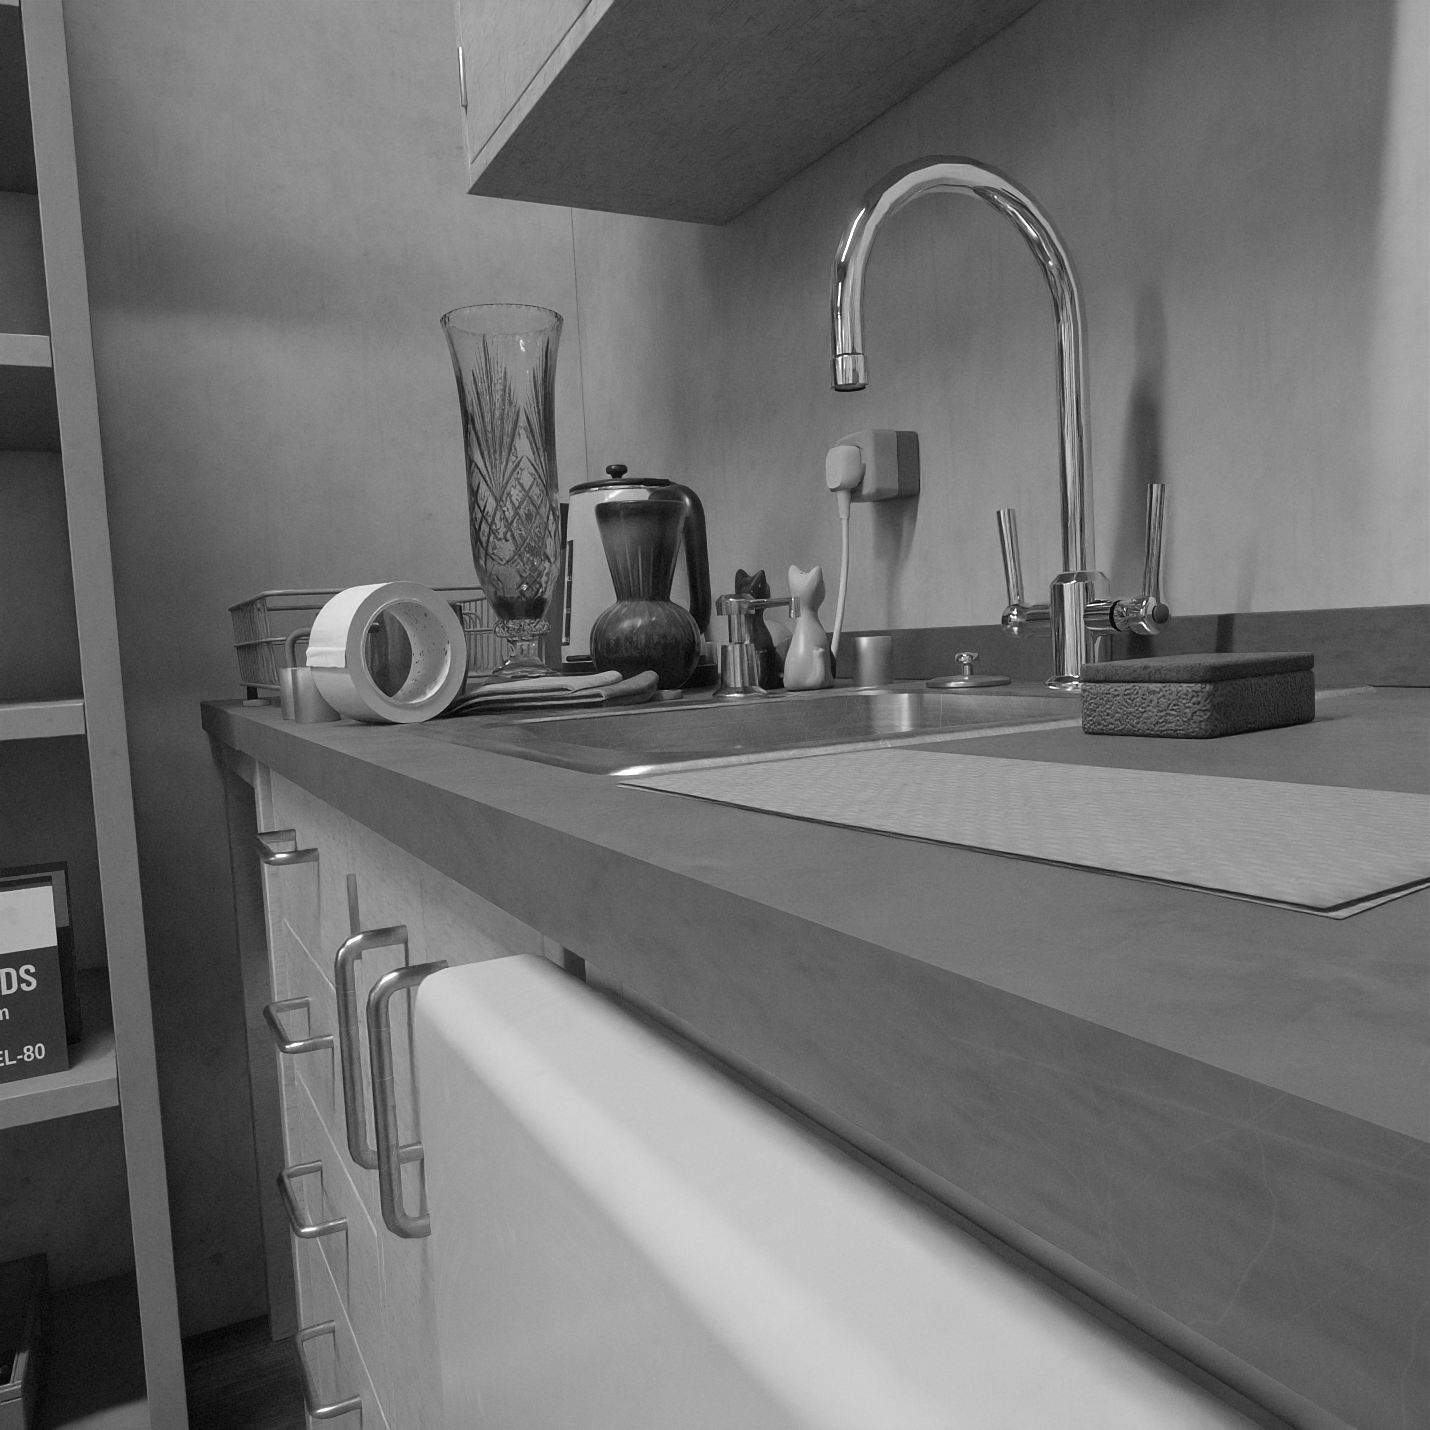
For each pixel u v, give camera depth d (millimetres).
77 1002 1293
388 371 1751
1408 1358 122
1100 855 258
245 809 1607
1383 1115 125
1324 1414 171
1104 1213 159
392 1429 869
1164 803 324
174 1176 1656
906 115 1120
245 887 1611
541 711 929
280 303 1678
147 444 1607
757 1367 190
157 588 1619
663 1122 265
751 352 1412
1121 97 893
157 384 1610
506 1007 355
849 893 243
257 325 1665
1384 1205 123
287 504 1693
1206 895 225
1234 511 834
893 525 1190
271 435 1679
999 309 1029
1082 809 321
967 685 922
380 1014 586
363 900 802
